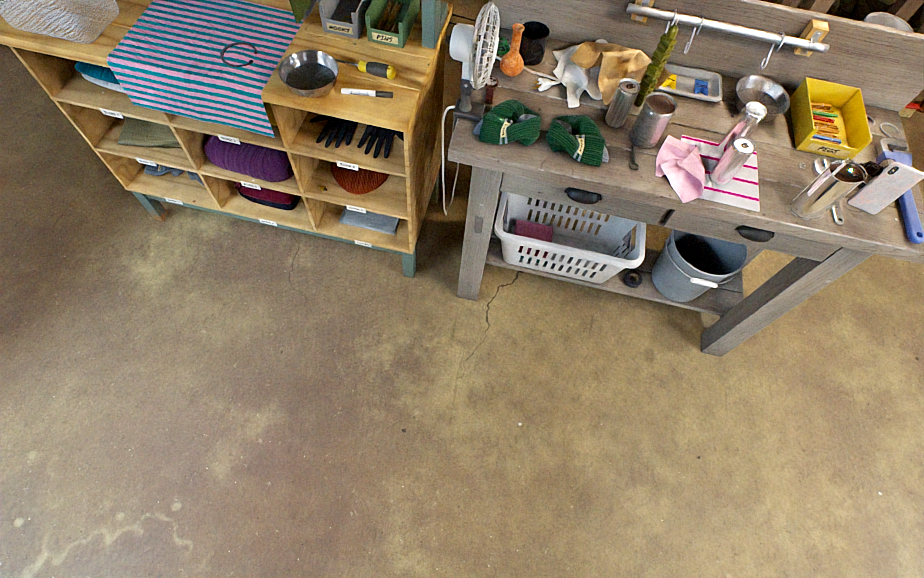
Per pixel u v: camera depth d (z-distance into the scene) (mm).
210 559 1533
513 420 1800
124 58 1271
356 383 1816
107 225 2030
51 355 1776
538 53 1345
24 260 1932
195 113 1365
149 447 1664
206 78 1264
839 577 1649
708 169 1248
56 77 1491
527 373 1884
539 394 1851
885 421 1910
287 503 1620
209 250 2015
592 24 1370
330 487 1652
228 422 1720
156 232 2033
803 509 1739
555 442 1776
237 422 1722
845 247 1220
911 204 1216
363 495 1649
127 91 1348
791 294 1526
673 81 1380
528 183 1344
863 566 1670
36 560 1497
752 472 1783
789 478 1783
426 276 2039
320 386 1801
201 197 1872
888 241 1189
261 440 1701
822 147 1282
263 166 1606
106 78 1480
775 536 1691
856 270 2223
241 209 1862
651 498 1715
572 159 1228
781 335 2044
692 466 1776
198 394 1754
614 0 1303
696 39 1346
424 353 1888
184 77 1265
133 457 1646
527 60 1355
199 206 1909
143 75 1284
